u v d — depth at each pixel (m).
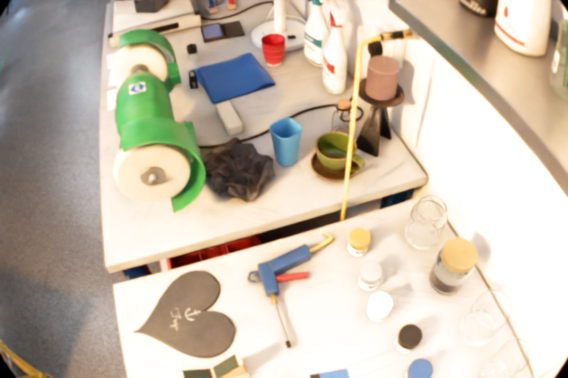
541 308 0.665
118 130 0.863
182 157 0.784
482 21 0.499
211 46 1.414
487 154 0.760
